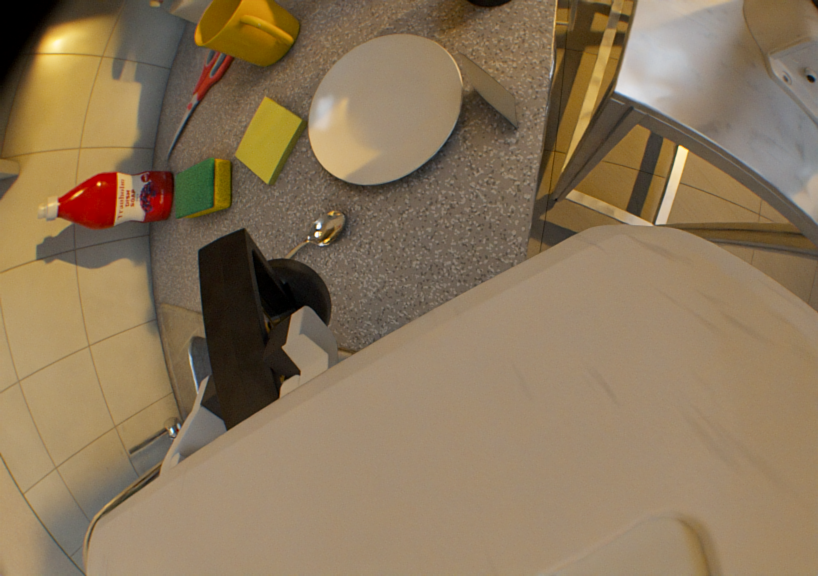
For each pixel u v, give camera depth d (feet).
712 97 0.588
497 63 0.657
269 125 0.783
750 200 2.782
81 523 0.580
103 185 0.578
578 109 2.956
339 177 0.779
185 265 1.082
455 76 0.642
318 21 0.654
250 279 0.270
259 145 0.812
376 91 0.721
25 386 0.381
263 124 0.784
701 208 3.010
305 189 0.872
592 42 2.576
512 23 0.600
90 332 0.801
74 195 0.455
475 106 0.713
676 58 0.571
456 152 0.766
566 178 2.052
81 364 0.750
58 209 0.399
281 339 0.252
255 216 0.935
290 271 0.439
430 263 0.881
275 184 0.883
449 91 0.668
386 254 0.896
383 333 0.980
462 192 0.800
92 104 0.409
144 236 1.054
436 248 0.864
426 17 0.625
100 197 0.583
